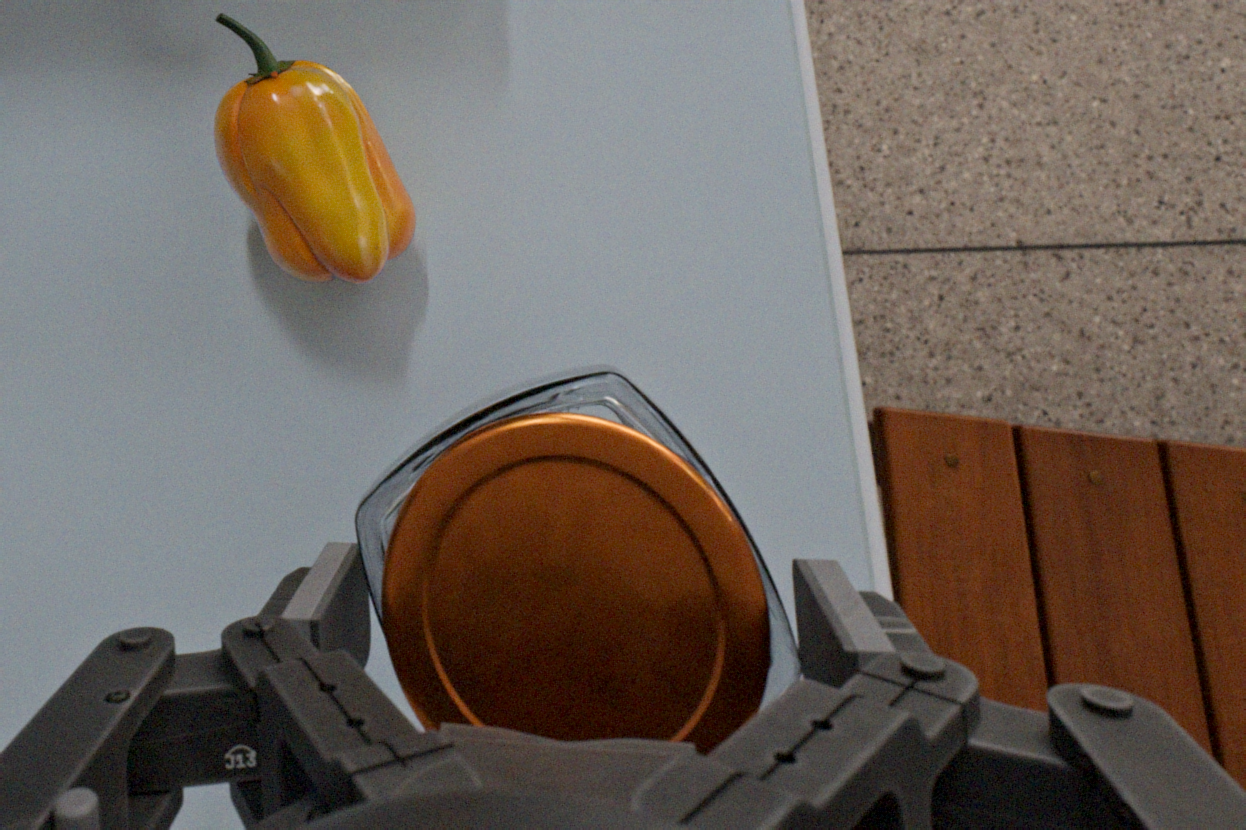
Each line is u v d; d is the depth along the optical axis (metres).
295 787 0.132
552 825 0.069
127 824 0.135
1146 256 0.906
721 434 0.264
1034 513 0.498
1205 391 0.868
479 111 0.302
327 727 0.120
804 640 0.172
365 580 0.196
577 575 0.165
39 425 0.305
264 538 0.281
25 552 0.295
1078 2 0.978
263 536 0.282
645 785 0.101
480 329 0.284
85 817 0.115
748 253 0.275
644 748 0.124
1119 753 0.114
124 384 0.303
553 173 0.292
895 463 0.516
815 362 0.263
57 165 0.328
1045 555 0.491
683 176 0.284
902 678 0.132
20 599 0.292
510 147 0.297
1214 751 0.461
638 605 0.161
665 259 0.279
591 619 0.162
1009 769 0.123
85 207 0.322
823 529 0.253
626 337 0.275
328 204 0.261
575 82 0.298
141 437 0.297
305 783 0.132
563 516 0.167
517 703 0.161
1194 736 0.460
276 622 0.160
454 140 0.301
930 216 0.954
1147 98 0.942
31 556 0.294
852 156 0.984
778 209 0.276
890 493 0.514
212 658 0.160
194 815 0.266
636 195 0.285
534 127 0.297
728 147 0.284
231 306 0.302
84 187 0.324
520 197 0.292
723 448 0.263
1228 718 0.459
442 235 0.294
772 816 0.095
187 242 0.311
